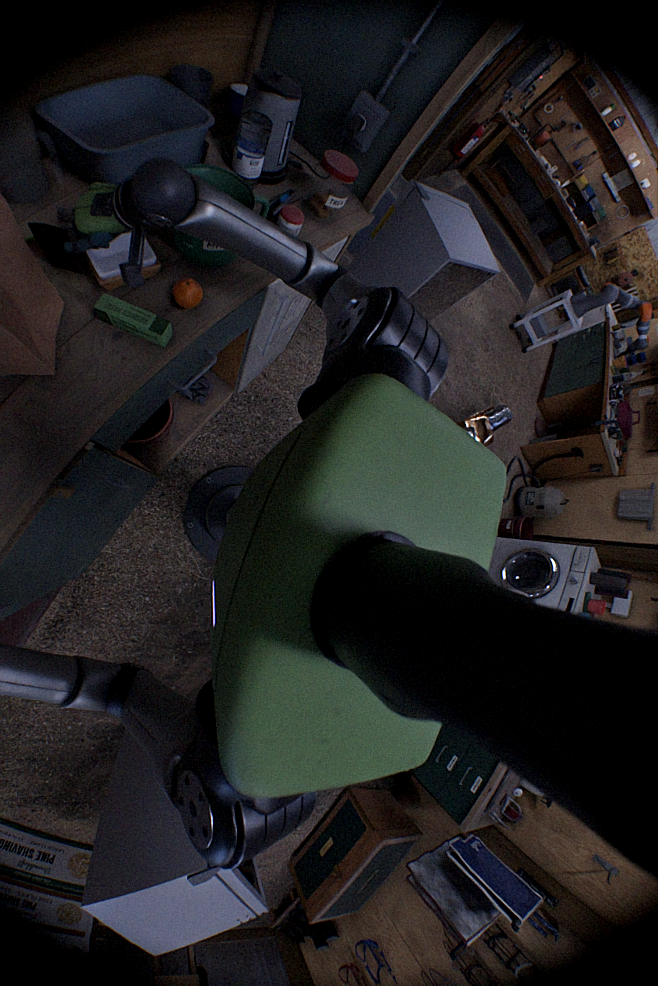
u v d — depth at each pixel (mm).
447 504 163
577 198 2275
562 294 2222
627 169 1636
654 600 1406
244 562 143
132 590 1119
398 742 147
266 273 527
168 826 575
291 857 1419
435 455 158
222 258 453
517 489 2598
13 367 306
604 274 2896
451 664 57
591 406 2438
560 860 844
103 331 390
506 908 588
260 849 135
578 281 3003
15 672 219
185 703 273
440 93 321
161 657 1163
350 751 130
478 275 1102
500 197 2537
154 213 206
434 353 216
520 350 2764
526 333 2884
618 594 1415
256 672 109
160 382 508
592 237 2303
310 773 119
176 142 333
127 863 440
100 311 358
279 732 112
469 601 65
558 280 3179
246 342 830
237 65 353
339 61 324
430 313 1445
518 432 2634
